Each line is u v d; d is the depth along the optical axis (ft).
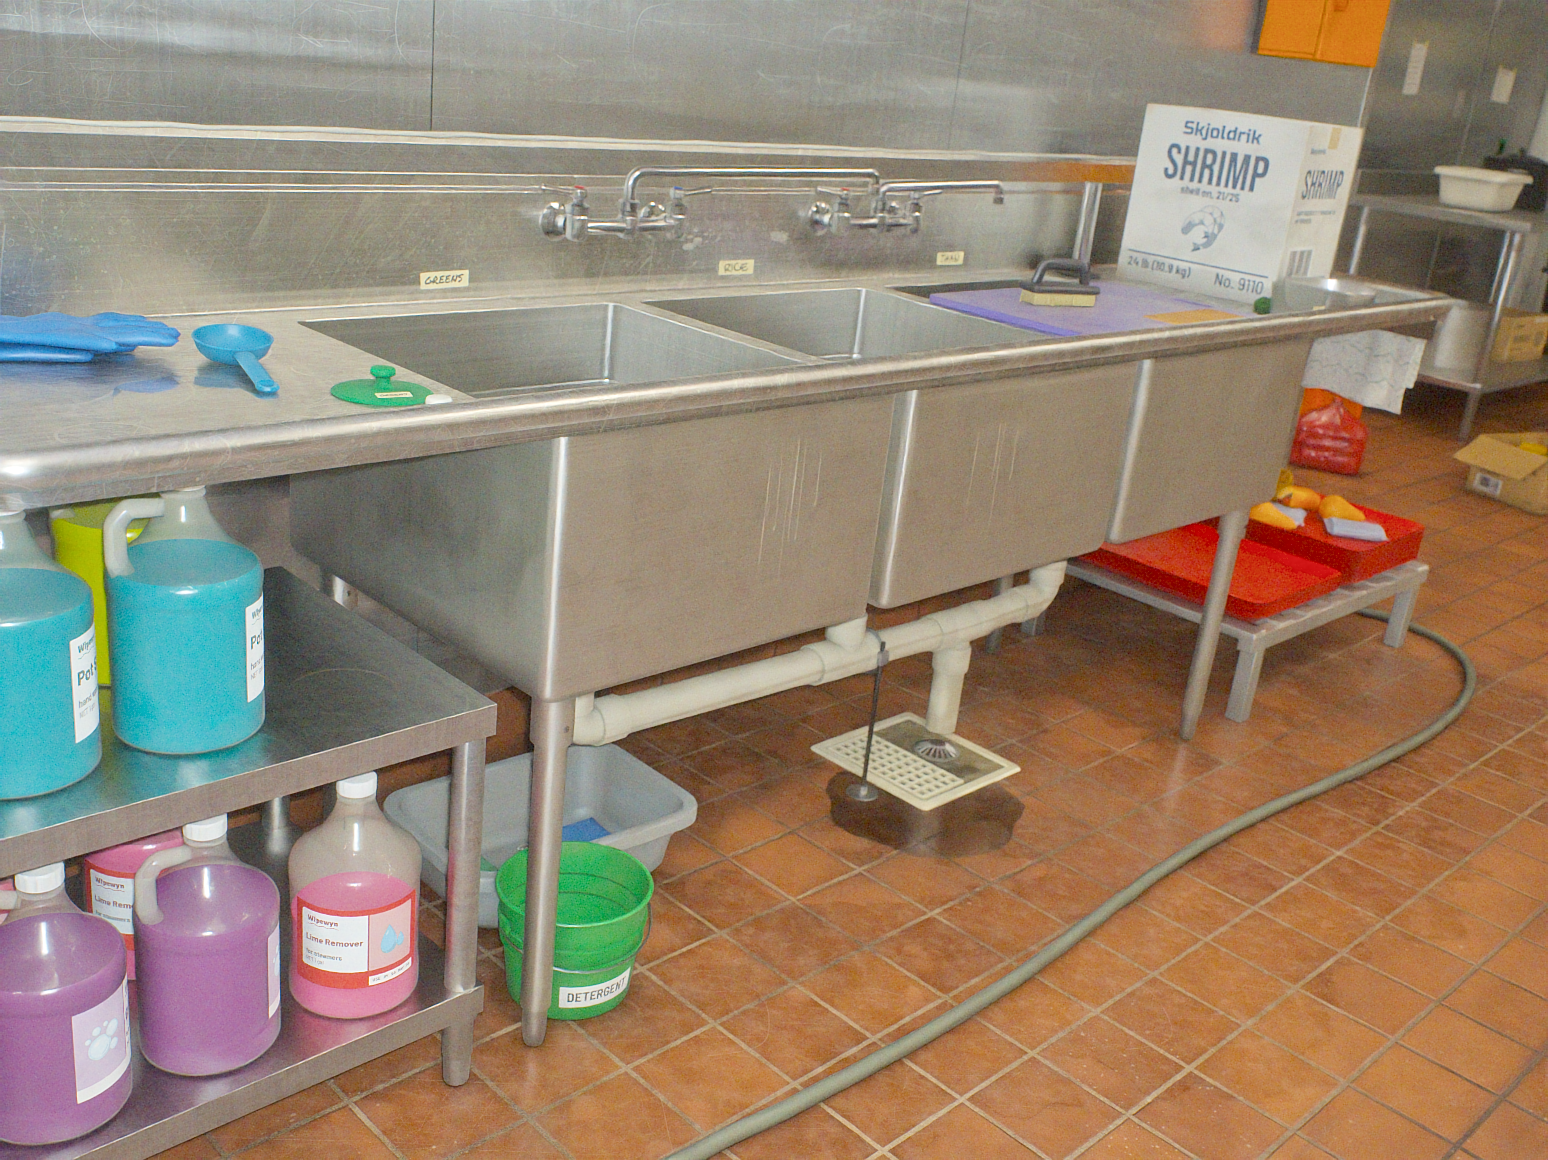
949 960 7.604
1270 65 12.648
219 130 6.616
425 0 7.129
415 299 7.406
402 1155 5.940
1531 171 21.185
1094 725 10.474
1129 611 12.728
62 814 4.713
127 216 6.311
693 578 6.187
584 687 5.948
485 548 5.929
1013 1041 7.039
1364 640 12.675
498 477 5.780
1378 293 11.071
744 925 7.703
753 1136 6.253
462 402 5.054
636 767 8.286
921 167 9.852
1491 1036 7.486
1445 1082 7.096
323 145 6.950
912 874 8.348
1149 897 8.388
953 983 7.422
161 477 4.466
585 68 7.878
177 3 6.346
